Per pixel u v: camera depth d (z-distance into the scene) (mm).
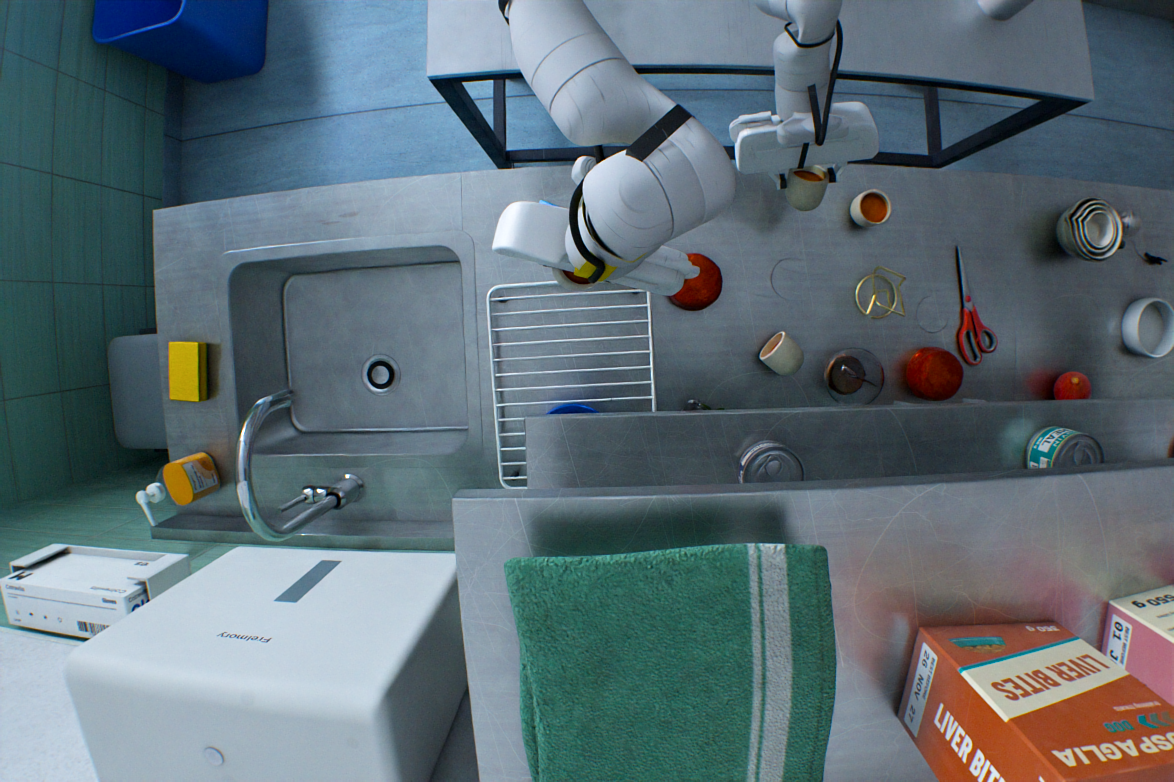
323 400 1312
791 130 739
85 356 1557
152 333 1478
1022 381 1042
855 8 1001
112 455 1663
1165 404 646
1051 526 356
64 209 1446
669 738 339
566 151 1703
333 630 482
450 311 1275
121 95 1624
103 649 420
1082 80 986
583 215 478
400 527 1091
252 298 1174
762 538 366
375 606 530
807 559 319
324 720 387
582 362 1079
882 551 363
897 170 1009
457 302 1272
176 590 545
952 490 357
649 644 329
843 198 1021
